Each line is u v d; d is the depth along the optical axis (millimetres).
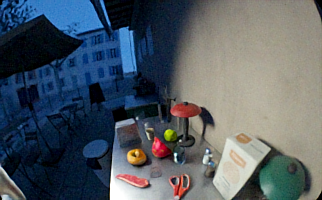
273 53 159
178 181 322
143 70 2232
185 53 585
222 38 314
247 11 178
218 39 334
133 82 1830
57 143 1793
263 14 137
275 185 76
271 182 88
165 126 729
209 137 507
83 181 1025
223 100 386
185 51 579
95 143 1021
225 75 352
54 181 844
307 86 82
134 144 571
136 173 382
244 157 172
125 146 557
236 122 333
